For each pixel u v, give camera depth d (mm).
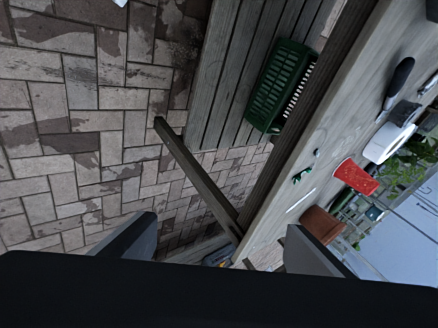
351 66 350
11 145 841
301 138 438
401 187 5080
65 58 771
